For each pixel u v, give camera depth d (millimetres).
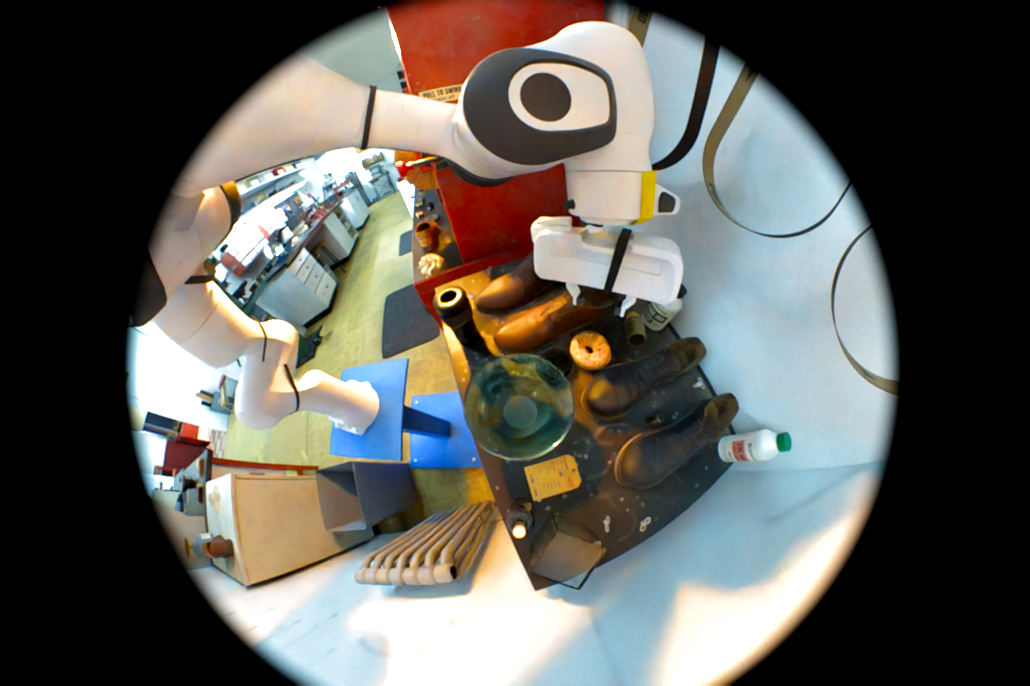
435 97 141
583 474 285
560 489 278
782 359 153
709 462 254
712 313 280
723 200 151
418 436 1138
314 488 600
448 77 111
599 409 298
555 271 247
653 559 210
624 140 76
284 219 1199
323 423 1222
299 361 1525
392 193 4366
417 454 1089
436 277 548
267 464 629
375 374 578
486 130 66
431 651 108
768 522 100
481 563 427
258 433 1196
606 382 307
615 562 256
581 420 324
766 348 181
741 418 257
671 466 230
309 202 1464
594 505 260
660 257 146
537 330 357
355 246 2629
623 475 253
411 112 77
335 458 1094
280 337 232
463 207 386
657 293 185
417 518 924
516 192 390
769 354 177
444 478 1033
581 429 317
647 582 166
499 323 424
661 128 150
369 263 2185
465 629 166
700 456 263
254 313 883
